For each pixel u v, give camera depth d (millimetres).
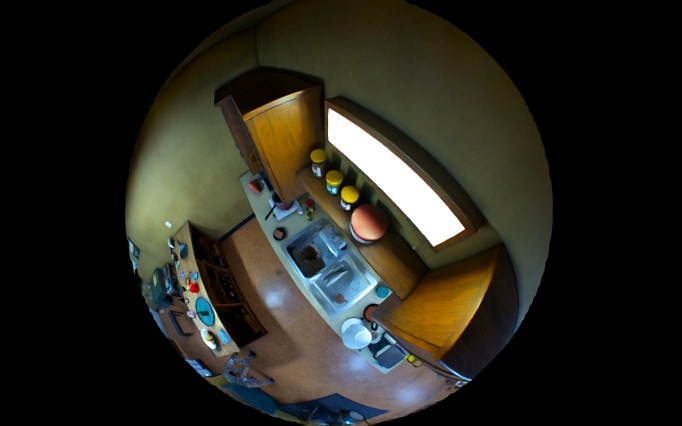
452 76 158
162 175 705
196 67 294
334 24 215
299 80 520
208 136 991
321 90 506
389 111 369
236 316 1562
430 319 284
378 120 399
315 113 591
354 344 711
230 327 1304
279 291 1923
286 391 987
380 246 653
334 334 1685
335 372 1350
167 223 1017
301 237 1429
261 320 1682
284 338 1593
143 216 526
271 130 518
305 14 190
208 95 678
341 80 415
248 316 1557
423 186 347
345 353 1537
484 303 162
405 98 300
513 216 179
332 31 250
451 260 461
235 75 729
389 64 254
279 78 560
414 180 363
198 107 680
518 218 163
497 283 177
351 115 407
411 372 1240
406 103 309
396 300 604
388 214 684
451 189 303
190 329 1134
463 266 359
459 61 109
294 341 1587
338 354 1526
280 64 592
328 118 505
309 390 1084
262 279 1976
